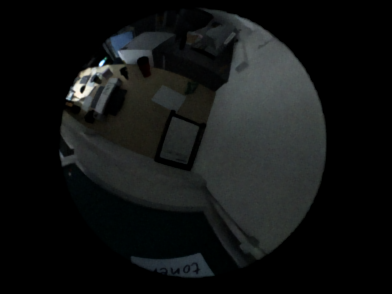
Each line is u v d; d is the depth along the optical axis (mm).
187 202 215
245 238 58
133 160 256
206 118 574
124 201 100
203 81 534
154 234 64
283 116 101
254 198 122
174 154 524
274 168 107
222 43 273
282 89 89
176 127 510
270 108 141
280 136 108
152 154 482
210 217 148
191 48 303
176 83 476
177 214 141
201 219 141
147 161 315
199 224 122
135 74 357
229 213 160
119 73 294
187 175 344
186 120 527
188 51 314
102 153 174
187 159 555
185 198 234
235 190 188
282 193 64
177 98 493
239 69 283
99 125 309
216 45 349
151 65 446
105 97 251
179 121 512
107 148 205
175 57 316
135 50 216
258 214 87
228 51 415
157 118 470
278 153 107
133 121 419
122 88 344
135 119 422
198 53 337
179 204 194
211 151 402
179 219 126
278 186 81
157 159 476
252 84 214
